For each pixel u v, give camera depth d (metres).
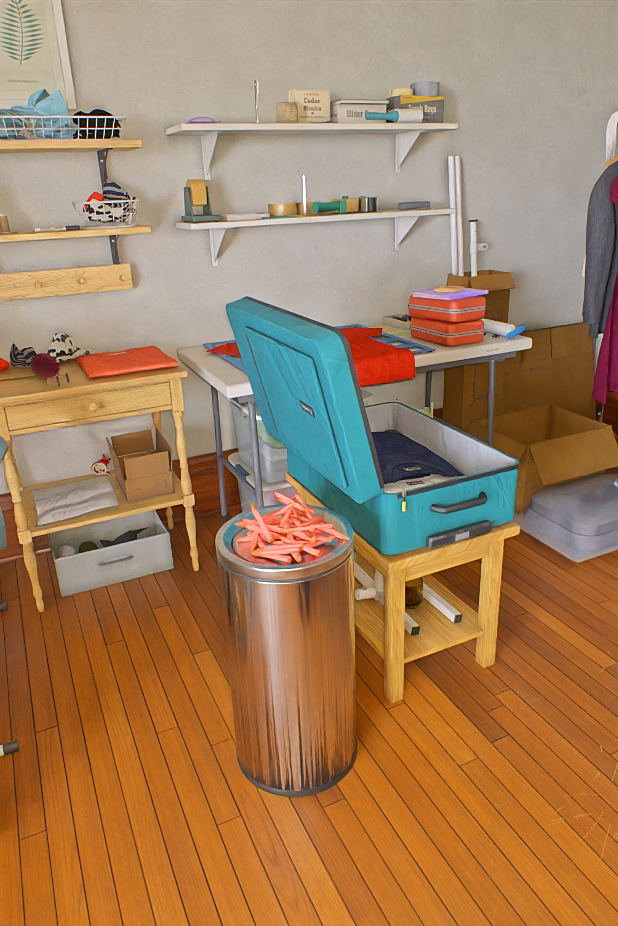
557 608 2.202
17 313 2.372
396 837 1.455
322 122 2.434
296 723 1.482
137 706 1.854
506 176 3.050
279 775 1.543
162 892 1.360
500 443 2.827
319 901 1.332
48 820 1.526
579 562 2.457
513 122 2.976
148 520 2.702
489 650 1.931
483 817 1.493
